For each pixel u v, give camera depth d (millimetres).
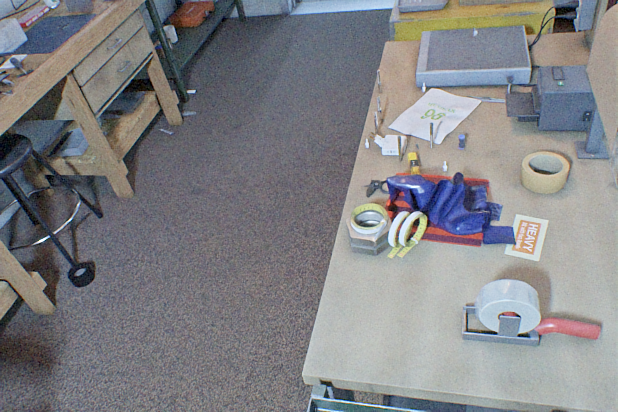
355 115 3229
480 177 1342
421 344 1017
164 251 2604
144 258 2589
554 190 1256
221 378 2028
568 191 1256
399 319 1067
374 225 1259
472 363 972
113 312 2363
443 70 1639
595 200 1221
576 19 1680
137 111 3212
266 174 2933
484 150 1418
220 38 4416
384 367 994
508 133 1456
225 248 2551
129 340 2233
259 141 3186
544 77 1391
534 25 1951
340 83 3546
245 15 4680
